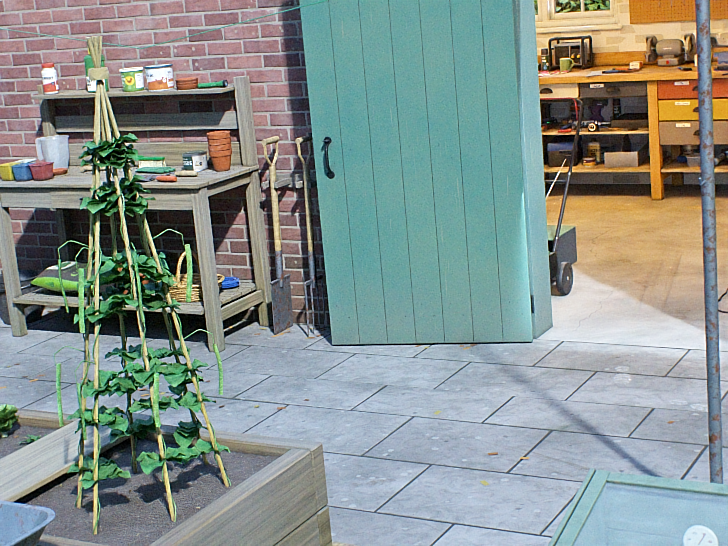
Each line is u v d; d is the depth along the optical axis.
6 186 7.154
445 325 6.536
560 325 6.714
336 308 6.647
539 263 6.519
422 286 6.515
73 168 7.488
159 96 7.247
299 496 4.085
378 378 6.138
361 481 4.963
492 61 6.176
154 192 6.728
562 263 7.228
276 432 5.553
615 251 8.159
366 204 6.482
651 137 9.477
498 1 6.105
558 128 10.049
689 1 9.711
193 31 7.037
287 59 6.808
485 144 6.276
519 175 6.274
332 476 5.034
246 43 6.900
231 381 6.290
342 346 6.690
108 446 4.288
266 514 3.927
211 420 5.776
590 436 5.203
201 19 6.998
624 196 9.817
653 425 5.255
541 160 6.496
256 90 6.941
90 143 3.702
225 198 7.201
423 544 4.391
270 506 3.944
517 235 6.345
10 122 7.796
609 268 7.761
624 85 9.480
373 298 6.589
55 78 7.406
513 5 6.170
